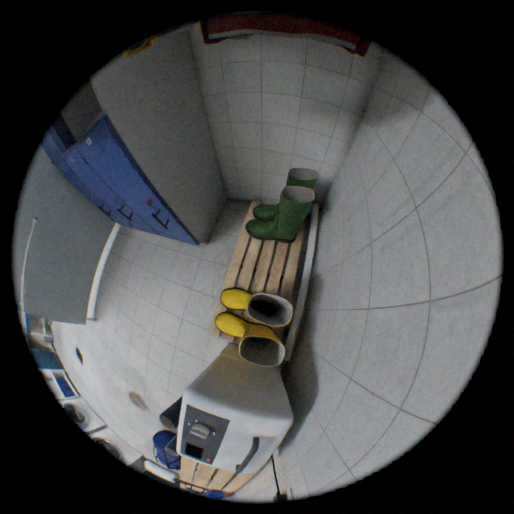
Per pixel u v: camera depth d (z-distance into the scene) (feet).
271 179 2.611
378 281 0.758
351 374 0.651
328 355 1.056
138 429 1.228
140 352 2.302
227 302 2.286
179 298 2.743
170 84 0.632
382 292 0.690
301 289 2.214
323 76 0.661
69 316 1.438
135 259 3.041
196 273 2.908
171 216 1.781
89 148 0.534
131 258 3.053
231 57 0.572
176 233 2.409
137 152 0.867
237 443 0.504
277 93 1.066
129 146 0.745
